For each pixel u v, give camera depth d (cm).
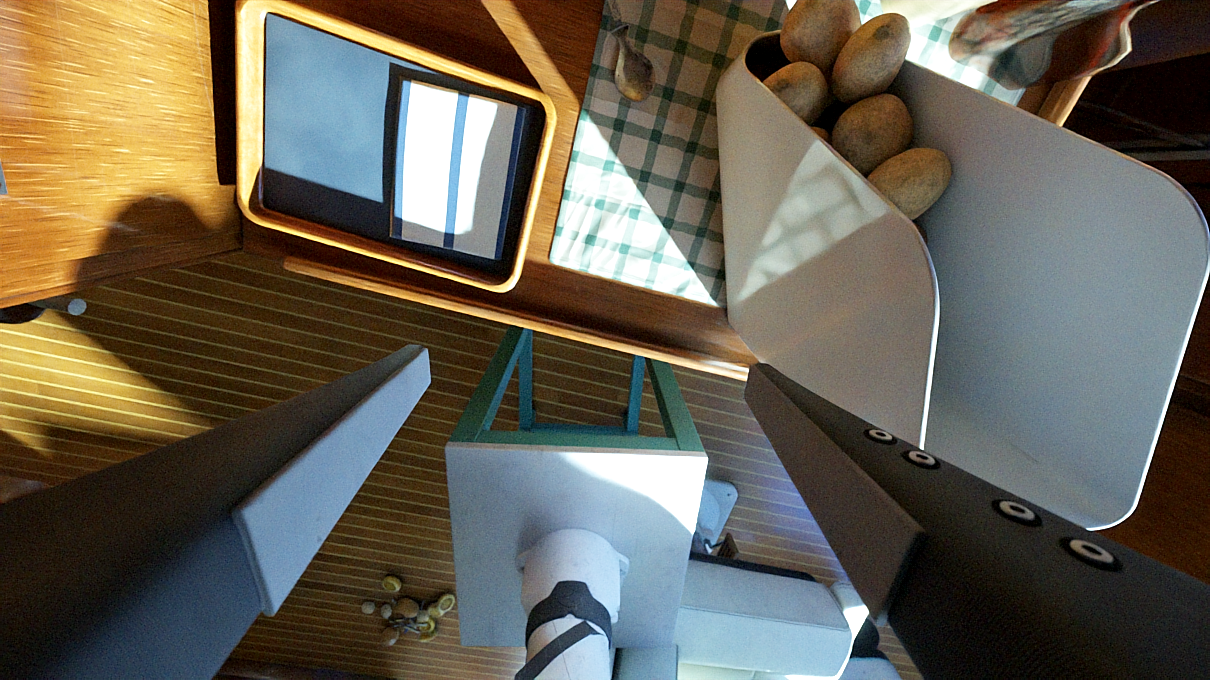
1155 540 134.3
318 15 34.6
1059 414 23.1
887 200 18.6
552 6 37.3
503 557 71.5
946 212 27.9
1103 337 20.3
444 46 38.1
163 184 34.6
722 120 39.1
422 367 9.4
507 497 66.8
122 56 29.6
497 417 154.7
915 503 5.4
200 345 140.7
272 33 36.5
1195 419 132.1
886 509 5.5
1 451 153.0
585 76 39.3
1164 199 17.2
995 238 24.8
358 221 42.4
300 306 137.0
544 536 69.9
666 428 77.5
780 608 106.7
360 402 7.0
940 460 6.4
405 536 174.0
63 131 27.4
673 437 71.5
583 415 155.6
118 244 32.3
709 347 49.9
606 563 67.9
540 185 40.7
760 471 167.7
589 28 38.0
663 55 38.8
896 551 5.3
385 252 41.9
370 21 37.3
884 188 26.6
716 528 173.2
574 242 44.8
